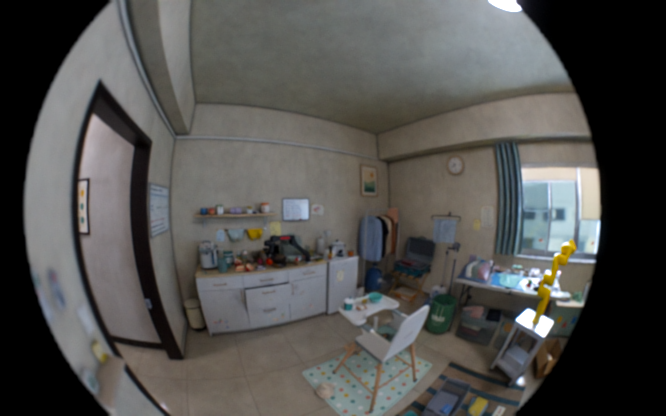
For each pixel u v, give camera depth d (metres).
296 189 2.630
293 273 2.121
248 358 1.403
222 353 1.395
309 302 2.230
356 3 0.662
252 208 2.210
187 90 1.340
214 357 1.298
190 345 1.365
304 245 2.706
